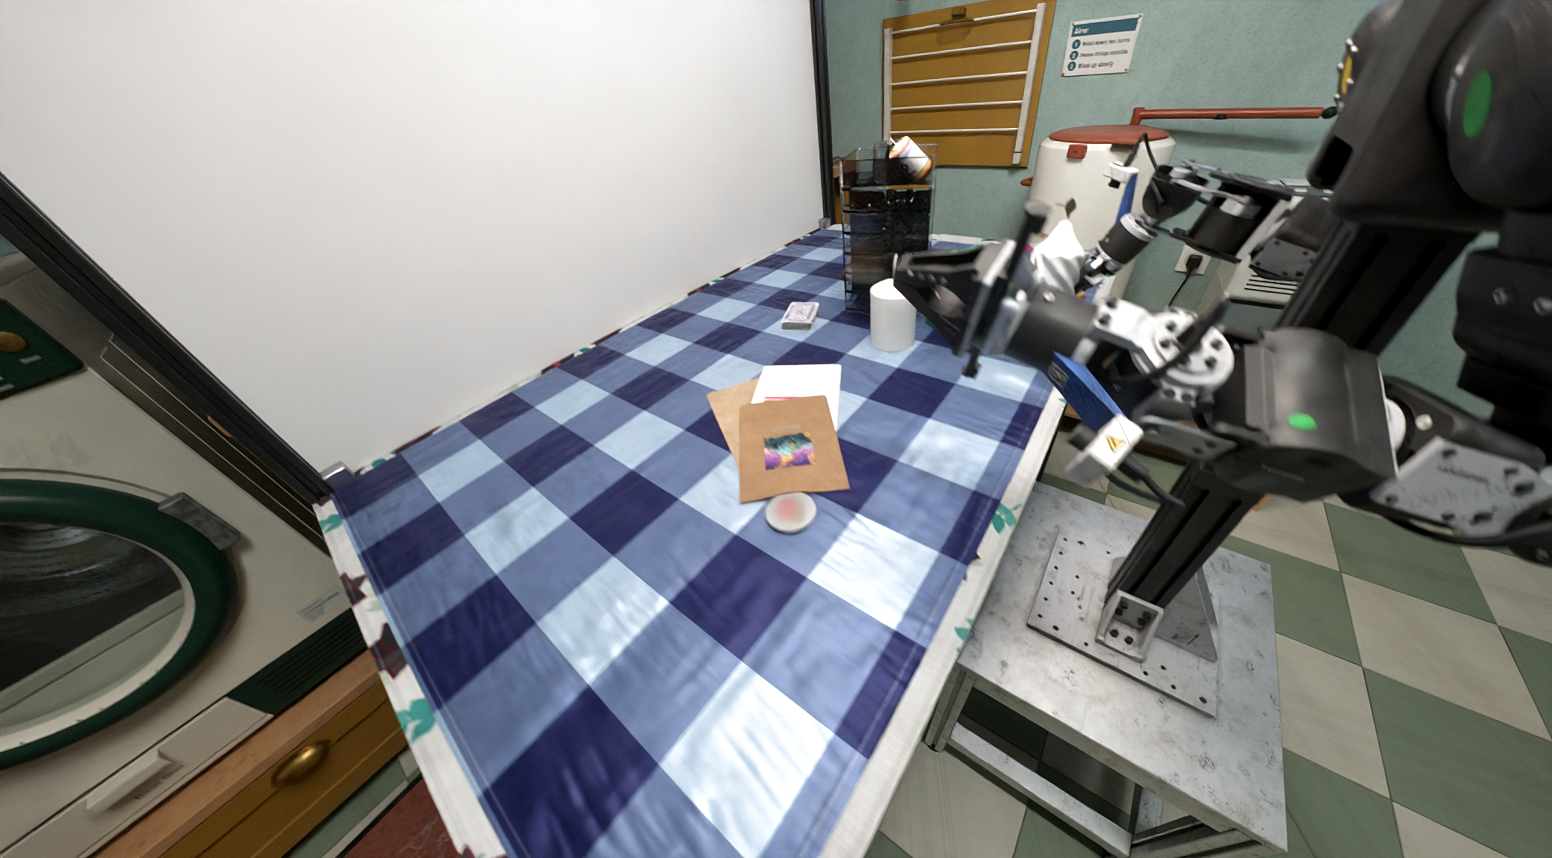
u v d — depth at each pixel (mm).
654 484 543
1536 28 154
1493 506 214
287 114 472
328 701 849
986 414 580
